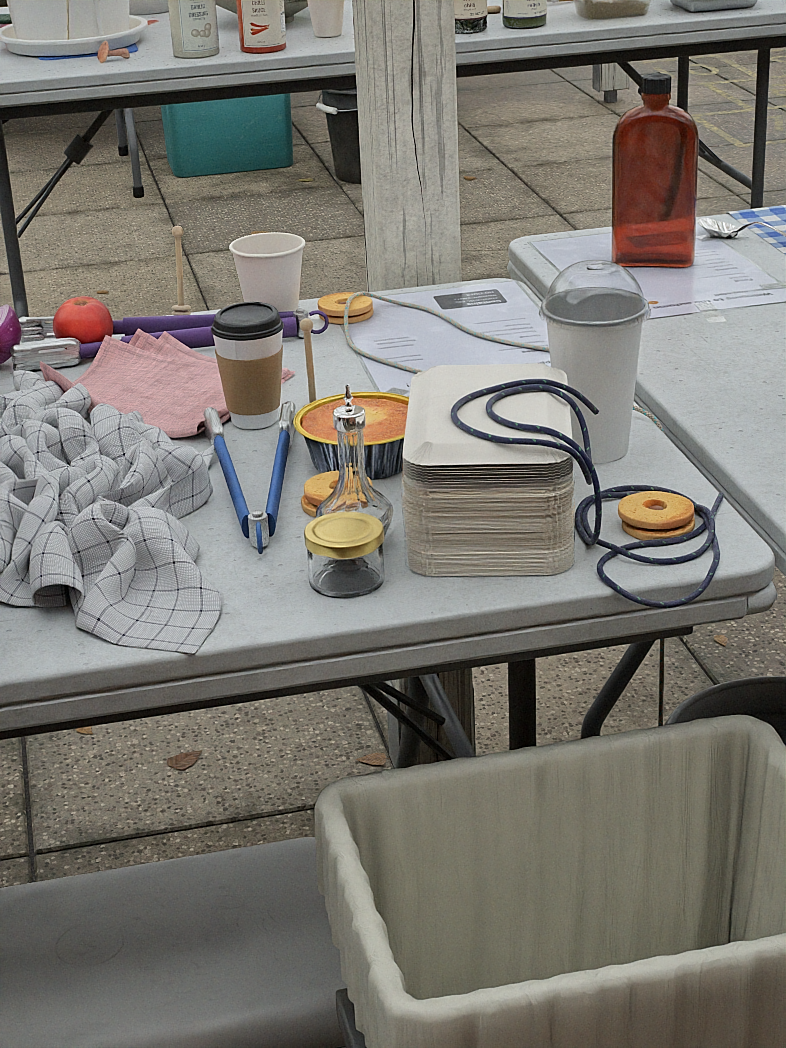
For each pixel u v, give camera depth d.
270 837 2.356
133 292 4.378
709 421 1.650
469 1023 1.190
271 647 1.324
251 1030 1.555
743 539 1.435
